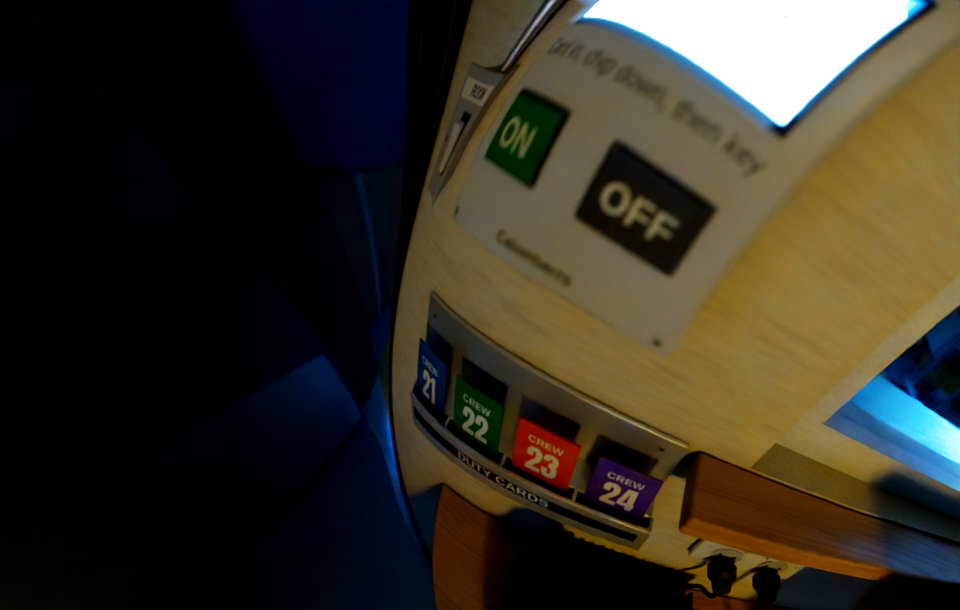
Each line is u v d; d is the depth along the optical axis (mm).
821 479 409
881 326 267
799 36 93
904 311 262
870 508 444
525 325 181
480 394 166
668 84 91
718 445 309
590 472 270
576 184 102
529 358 198
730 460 325
